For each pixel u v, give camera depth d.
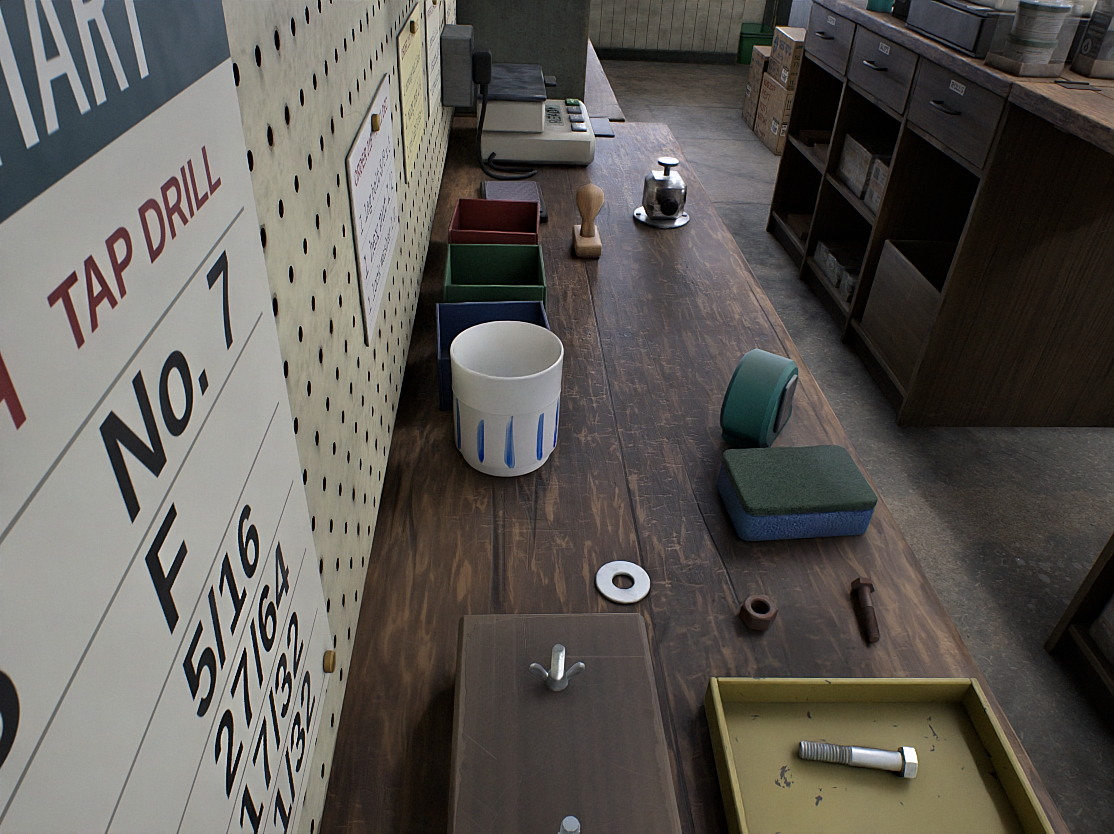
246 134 0.240
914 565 0.534
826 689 0.431
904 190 2.350
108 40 0.149
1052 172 1.853
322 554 0.349
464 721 0.374
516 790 0.347
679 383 0.705
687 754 0.414
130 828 0.160
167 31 0.176
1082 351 2.157
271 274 0.269
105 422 0.151
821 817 0.385
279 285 0.279
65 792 0.136
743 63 6.243
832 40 2.724
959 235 2.444
